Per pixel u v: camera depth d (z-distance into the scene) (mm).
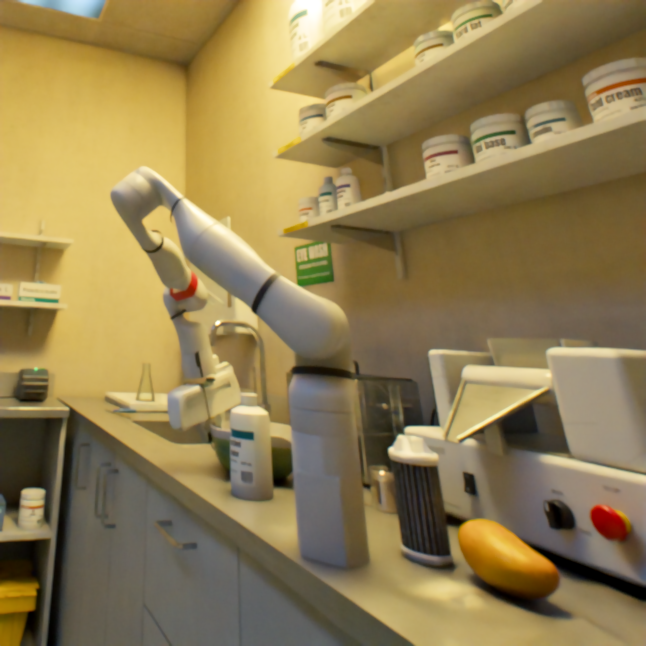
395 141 1415
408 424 1072
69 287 2549
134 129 2992
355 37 1386
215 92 2758
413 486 679
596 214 938
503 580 563
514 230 1079
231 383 1163
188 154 3000
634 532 590
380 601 545
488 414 747
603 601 570
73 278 2572
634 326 858
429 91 1141
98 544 1488
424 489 675
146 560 1138
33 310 2384
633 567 586
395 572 620
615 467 631
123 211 1003
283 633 673
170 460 1161
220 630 815
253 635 733
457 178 939
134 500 1268
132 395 2237
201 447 1329
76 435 1965
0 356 2340
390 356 1340
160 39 3024
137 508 1240
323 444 683
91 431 1670
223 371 1178
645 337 842
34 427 2270
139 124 3015
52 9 2782
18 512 2023
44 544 1921
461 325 1161
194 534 947
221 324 1770
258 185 2150
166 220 2848
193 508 916
